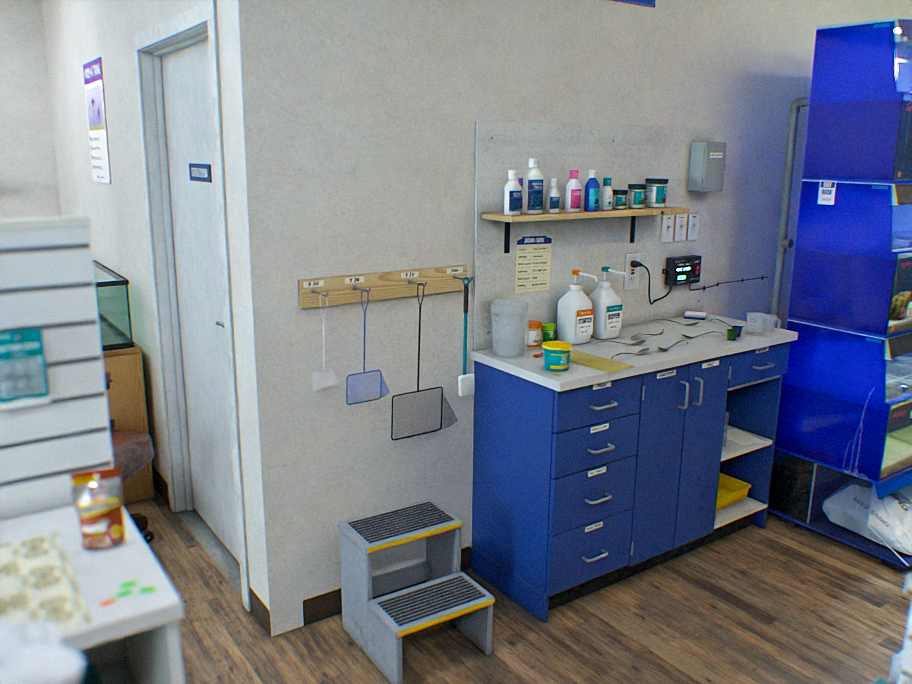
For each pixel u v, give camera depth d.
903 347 3.093
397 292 2.669
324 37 2.367
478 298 2.876
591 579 2.845
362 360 2.670
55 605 1.257
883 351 3.041
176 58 2.994
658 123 3.245
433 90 2.616
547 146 2.917
